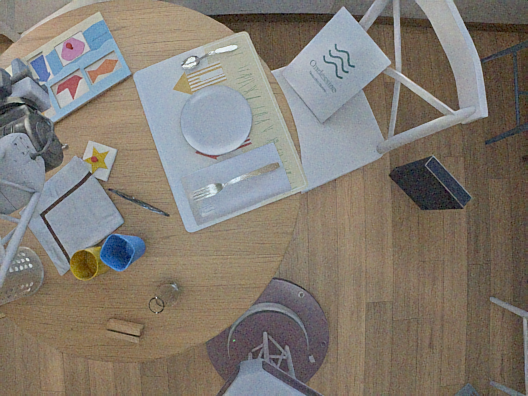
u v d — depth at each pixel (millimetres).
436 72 1462
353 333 1418
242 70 706
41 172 399
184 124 689
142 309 691
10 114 441
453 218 1437
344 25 831
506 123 1453
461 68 617
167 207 699
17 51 713
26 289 643
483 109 579
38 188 376
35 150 405
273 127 701
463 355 1412
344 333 1418
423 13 1370
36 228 695
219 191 686
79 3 1010
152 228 698
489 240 1433
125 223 698
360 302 1423
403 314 1421
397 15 702
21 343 1415
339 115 994
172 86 705
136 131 705
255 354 1257
